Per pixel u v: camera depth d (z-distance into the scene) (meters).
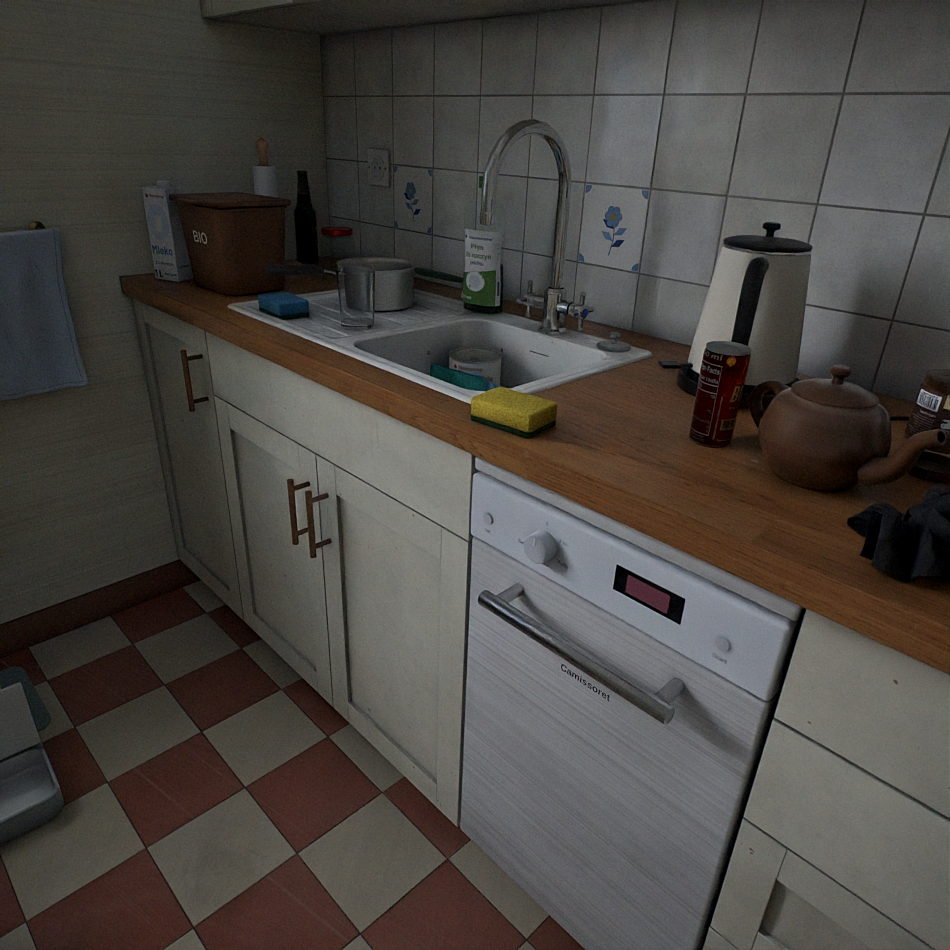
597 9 1.240
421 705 1.255
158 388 1.760
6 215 1.472
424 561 1.115
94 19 1.463
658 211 1.266
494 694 1.062
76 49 1.459
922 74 0.938
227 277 1.491
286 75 1.779
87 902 1.225
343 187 1.906
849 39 0.986
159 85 1.588
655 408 0.984
